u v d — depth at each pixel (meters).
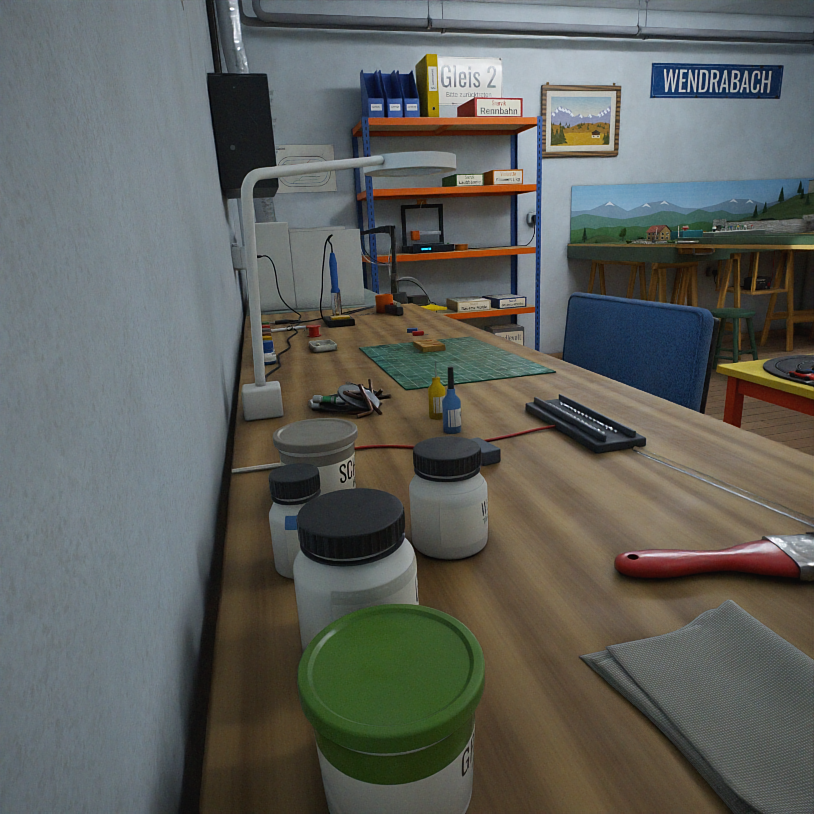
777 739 0.304
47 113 0.227
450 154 1.077
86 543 0.213
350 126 3.922
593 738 0.317
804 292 5.214
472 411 0.903
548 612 0.422
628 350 1.203
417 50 3.906
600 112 4.320
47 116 0.226
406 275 4.279
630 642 0.380
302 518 0.363
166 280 0.473
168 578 0.345
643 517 0.551
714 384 3.837
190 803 0.332
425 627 0.300
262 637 0.411
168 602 0.338
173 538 0.375
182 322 0.538
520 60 4.091
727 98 4.558
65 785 0.171
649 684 0.344
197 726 0.380
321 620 0.353
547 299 4.613
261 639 0.409
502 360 1.230
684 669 0.354
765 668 0.347
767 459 0.669
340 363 1.297
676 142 4.547
